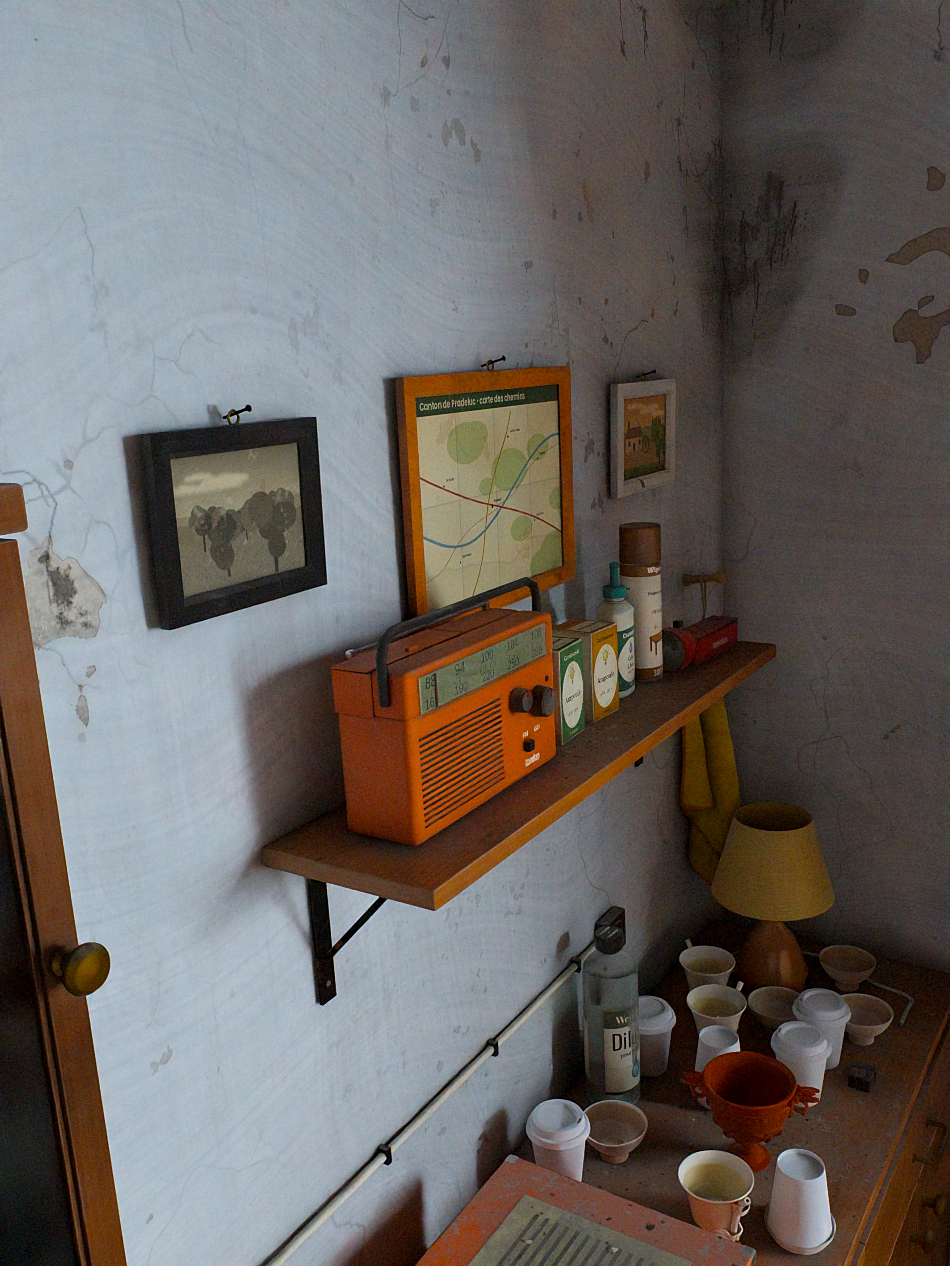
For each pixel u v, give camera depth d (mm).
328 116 1060
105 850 912
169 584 919
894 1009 1823
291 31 1012
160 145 897
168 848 969
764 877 1778
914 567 1858
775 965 1845
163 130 899
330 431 1100
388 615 1205
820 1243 1336
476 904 1410
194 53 920
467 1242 1197
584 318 1513
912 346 1783
